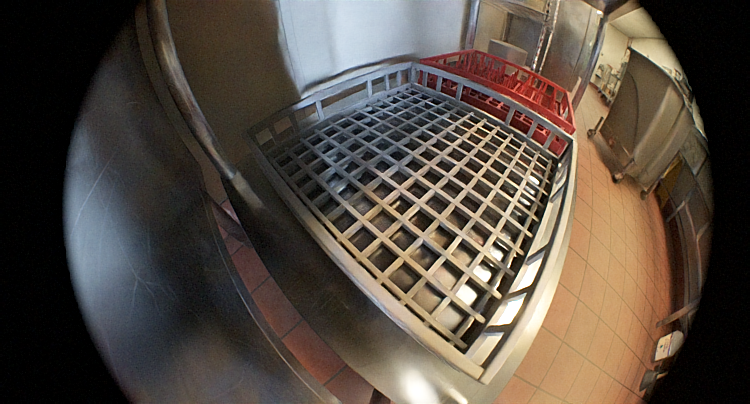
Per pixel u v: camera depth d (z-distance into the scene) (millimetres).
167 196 122
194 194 208
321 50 431
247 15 216
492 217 310
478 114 461
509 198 310
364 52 537
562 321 373
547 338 355
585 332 332
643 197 601
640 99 324
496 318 196
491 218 309
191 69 204
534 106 387
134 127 72
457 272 261
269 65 356
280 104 457
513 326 136
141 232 61
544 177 343
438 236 293
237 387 58
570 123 369
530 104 392
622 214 568
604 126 743
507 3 561
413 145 408
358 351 204
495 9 828
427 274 244
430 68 461
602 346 278
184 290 82
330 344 208
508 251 275
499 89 426
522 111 364
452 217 311
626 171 573
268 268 261
